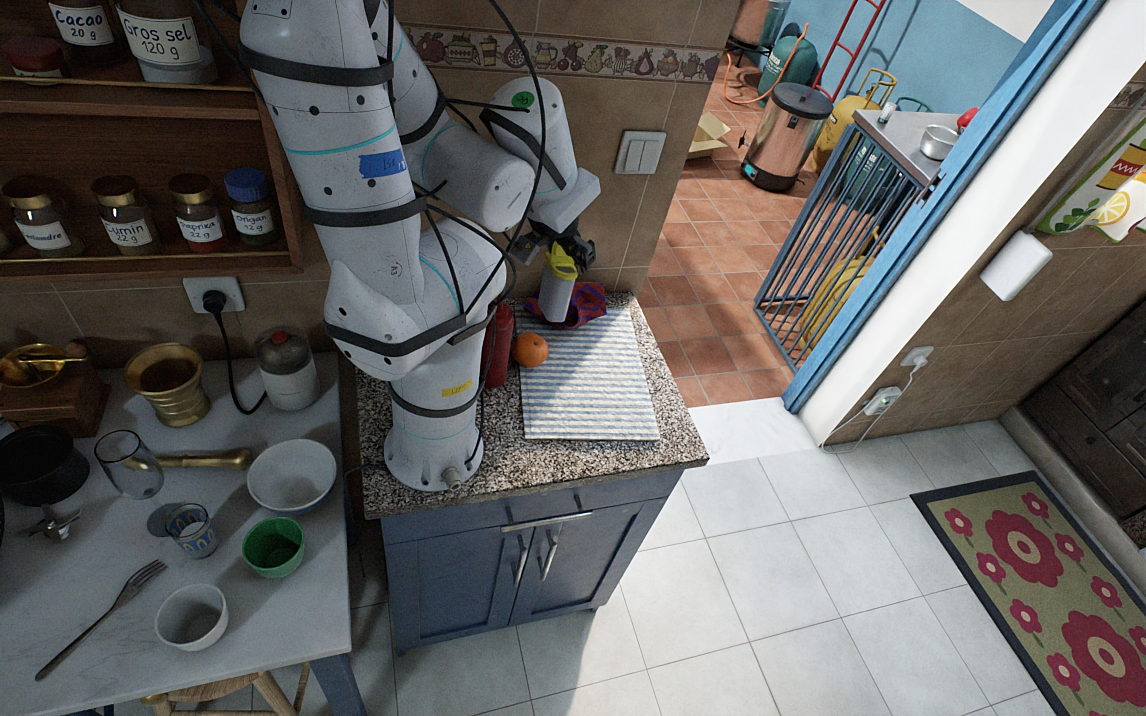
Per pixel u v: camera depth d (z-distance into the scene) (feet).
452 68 2.963
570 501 3.720
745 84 14.793
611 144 3.528
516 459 3.390
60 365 3.319
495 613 4.904
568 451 3.486
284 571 3.006
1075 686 6.196
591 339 4.086
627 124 3.456
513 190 2.574
